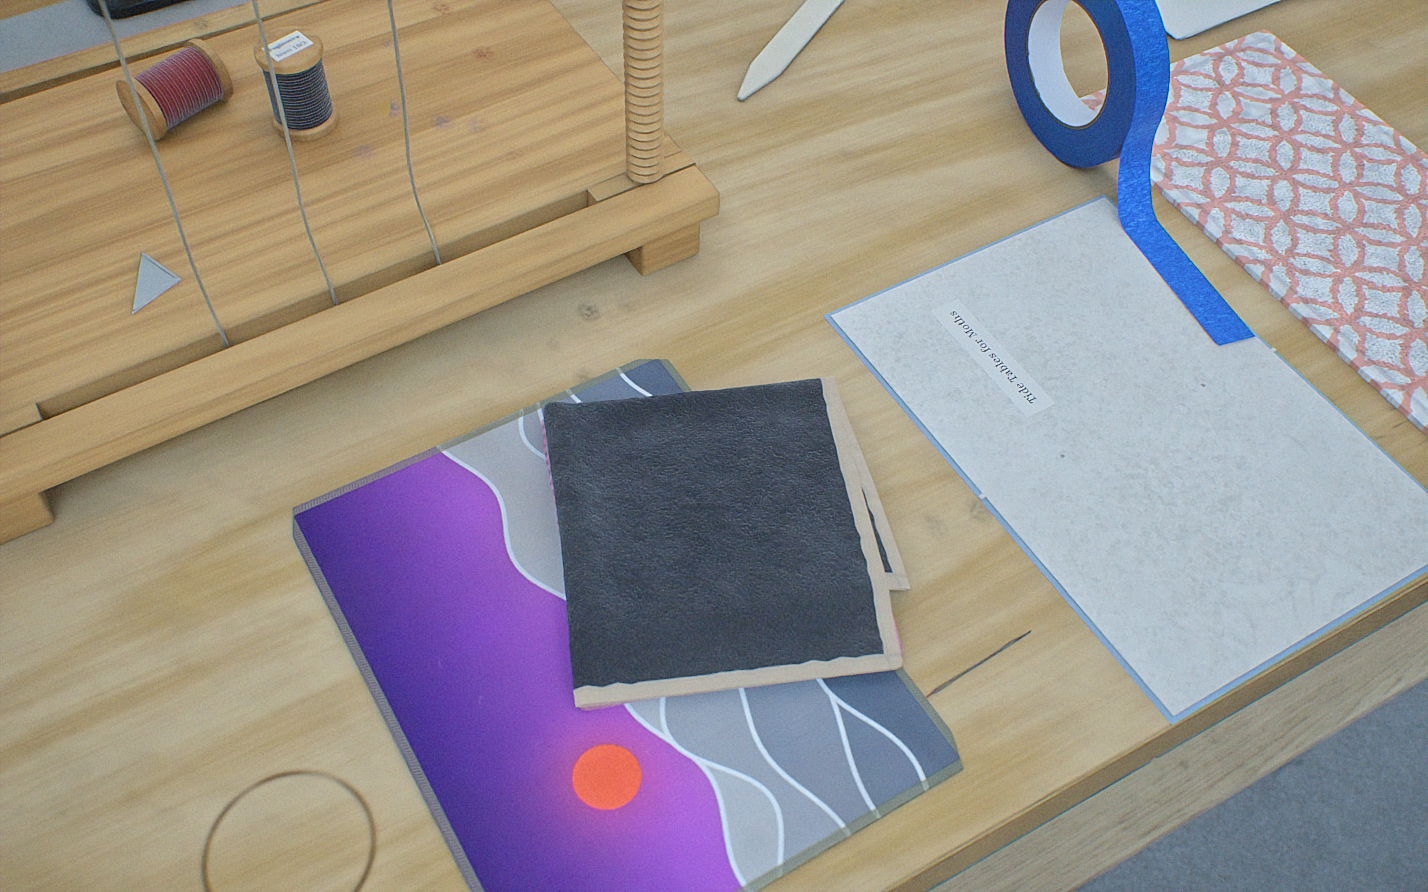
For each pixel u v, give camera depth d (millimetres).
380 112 839
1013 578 705
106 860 608
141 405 699
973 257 841
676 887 604
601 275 828
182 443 746
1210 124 917
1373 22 995
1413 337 805
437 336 796
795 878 609
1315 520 729
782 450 727
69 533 710
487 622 681
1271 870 1552
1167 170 888
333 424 756
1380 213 868
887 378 782
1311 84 944
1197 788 1426
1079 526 724
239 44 876
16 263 757
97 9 961
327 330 732
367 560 702
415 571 698
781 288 824
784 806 627
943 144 905
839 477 719
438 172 808
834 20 983
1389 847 1571
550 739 645
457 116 838
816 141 904
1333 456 755
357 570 698
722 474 716
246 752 640
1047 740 652
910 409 769
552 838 616
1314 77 949
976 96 936
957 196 876
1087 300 822
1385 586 705
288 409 761
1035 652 680
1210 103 930
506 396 770
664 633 661
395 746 643
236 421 756
